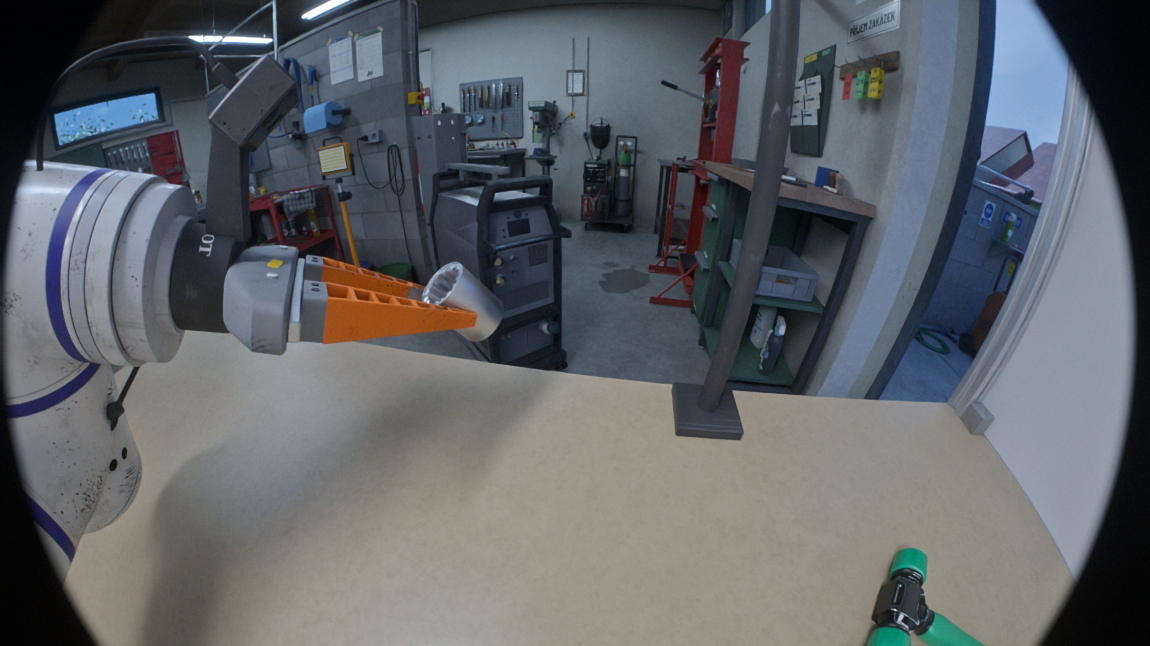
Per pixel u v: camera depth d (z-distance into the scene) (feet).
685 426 0.863
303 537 0.561
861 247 2.998
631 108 10.952
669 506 0.700
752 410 0.956
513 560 0.593
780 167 0.556
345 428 0.862
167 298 0.300
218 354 1.123
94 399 0.259
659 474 0.779
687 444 0.857
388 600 0.487
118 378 0.866
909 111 1.936
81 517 0.178
